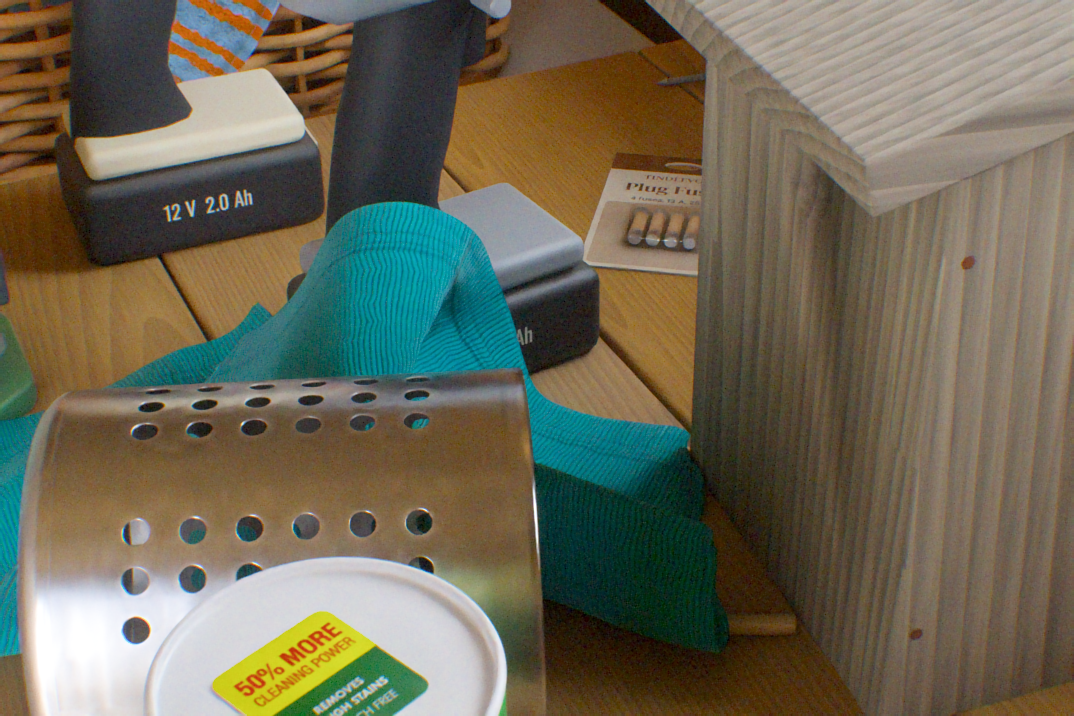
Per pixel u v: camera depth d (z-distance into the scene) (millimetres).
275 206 816
